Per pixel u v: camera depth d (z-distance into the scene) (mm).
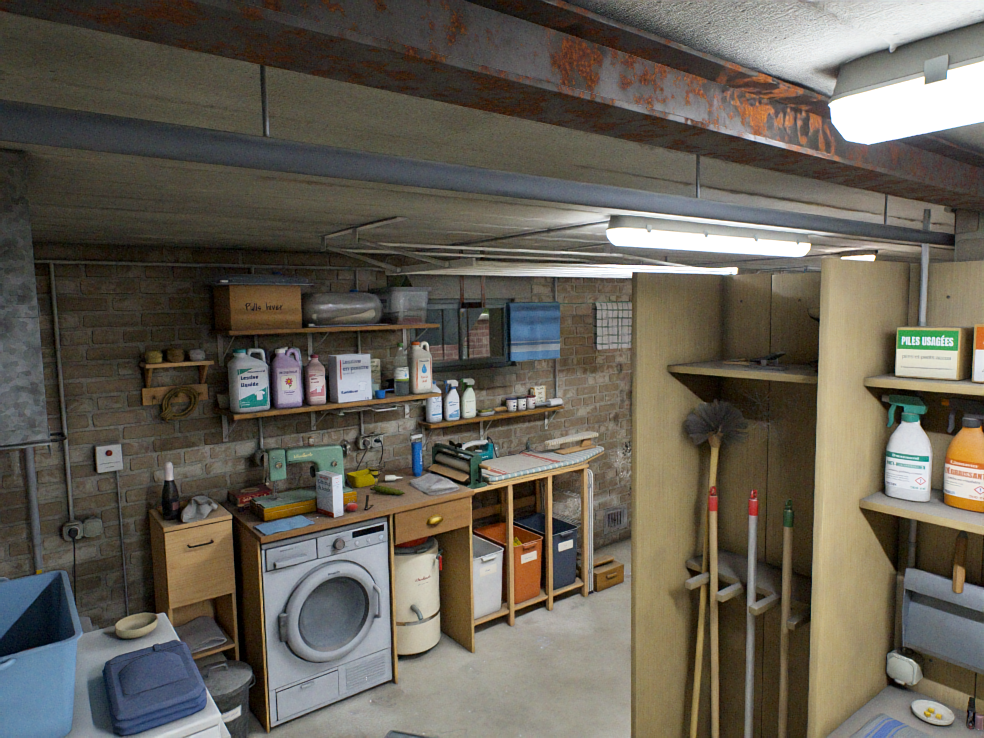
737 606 2168
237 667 2852
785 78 898
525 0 616
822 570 1506
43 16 456
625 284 4959
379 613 3055
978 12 696
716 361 2074
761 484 2067
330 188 1646
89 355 2885
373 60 547
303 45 513
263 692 2863
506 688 3166
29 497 2727
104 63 794
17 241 1225
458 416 3942
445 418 3925
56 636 1607
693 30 734
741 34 747
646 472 1954
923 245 1641
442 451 3819
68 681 1293
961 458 1496
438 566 3539
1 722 1232
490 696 3103
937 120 774
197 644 2953
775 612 2060
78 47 744
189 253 3107
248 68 817
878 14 698
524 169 1467
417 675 3291
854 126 835
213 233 2569
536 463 3926
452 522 3335
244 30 484
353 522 2988
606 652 3478
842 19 702
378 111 1006
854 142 1087
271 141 637
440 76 587
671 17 699
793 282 1937
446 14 602
